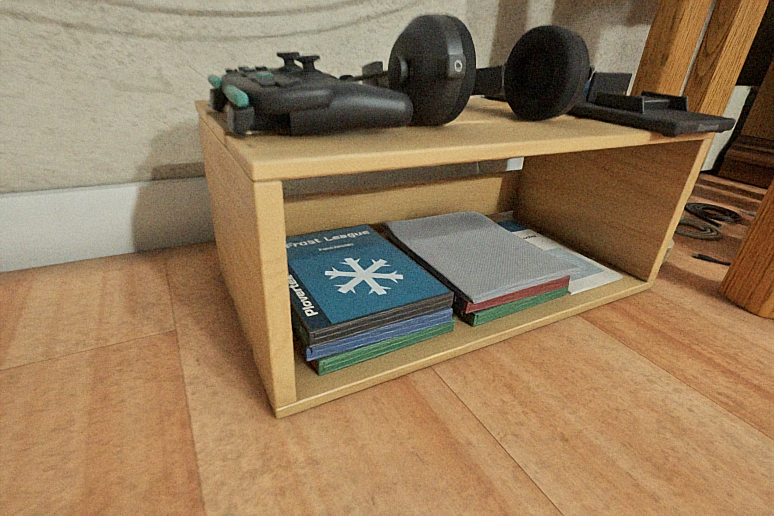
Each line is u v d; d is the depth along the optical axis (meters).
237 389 0.329
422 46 0.292
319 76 0.282
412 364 0.351
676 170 0.445
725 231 0.691
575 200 0.562
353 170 0.246
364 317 0.328
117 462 0.268
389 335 0.351
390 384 0.342
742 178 0.973
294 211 0.487
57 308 0.409
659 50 0.574
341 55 0.548
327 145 0.259
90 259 0.498
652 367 0.378
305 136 0.279
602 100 0.420
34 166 0.446
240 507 0.247
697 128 0.370
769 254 0.447
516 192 0.653
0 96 0.410
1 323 0.385
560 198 0.582
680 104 0.425
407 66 0.305
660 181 0.462
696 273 0.550
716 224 0.709
